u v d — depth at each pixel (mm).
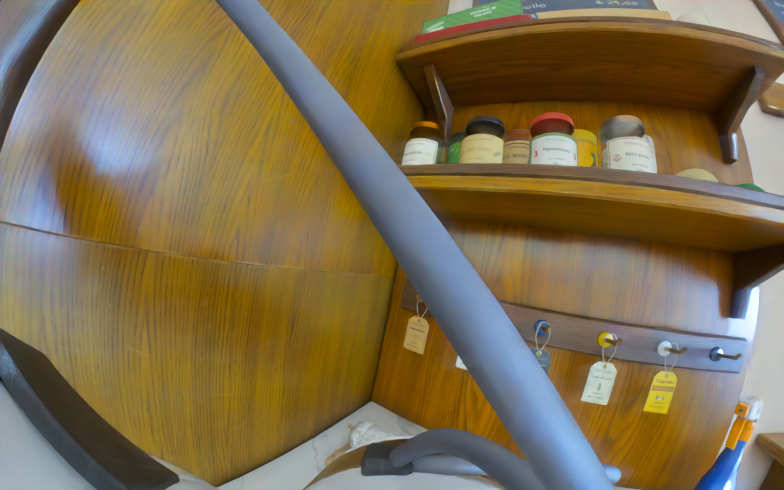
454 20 375
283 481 207
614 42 214
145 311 131
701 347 185
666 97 247
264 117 208
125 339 115
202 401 170
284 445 261
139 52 95
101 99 83
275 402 252
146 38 95
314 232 293
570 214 266
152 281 137
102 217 100
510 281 379
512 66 337
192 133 152
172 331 151
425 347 430
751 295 151
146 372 127
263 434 232
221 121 172
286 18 196
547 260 354
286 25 199
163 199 141
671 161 259
